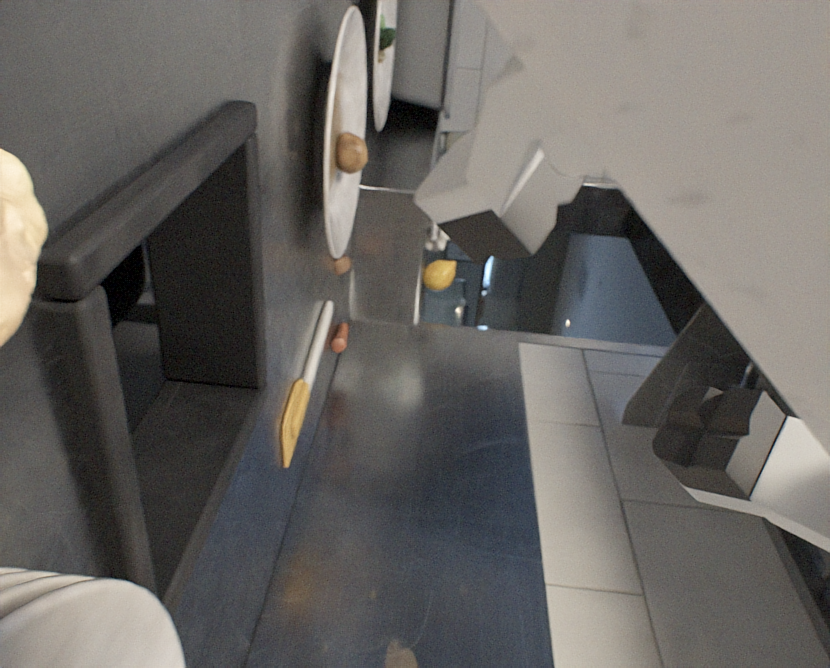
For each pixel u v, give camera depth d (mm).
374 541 798
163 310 525
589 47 51
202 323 529
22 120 228
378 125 1118
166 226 489
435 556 786
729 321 69
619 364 1204
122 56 292
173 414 526
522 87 70
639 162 58
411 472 901
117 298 942
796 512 116
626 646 729
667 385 1011
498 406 1039
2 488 238
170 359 549
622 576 808
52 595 157
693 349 977
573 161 74
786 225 54
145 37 311
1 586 166
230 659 597
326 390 1021
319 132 705
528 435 986
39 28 232
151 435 503
